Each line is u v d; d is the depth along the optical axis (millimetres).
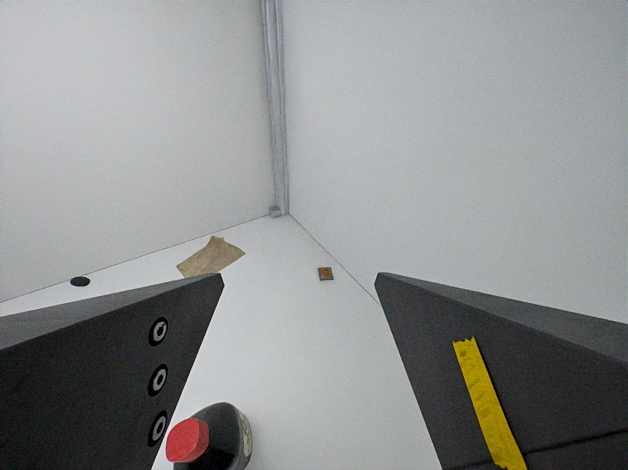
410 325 81
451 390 59
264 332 536
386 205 462
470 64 267
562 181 239
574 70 207
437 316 65
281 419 411
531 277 294
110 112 474
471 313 52
